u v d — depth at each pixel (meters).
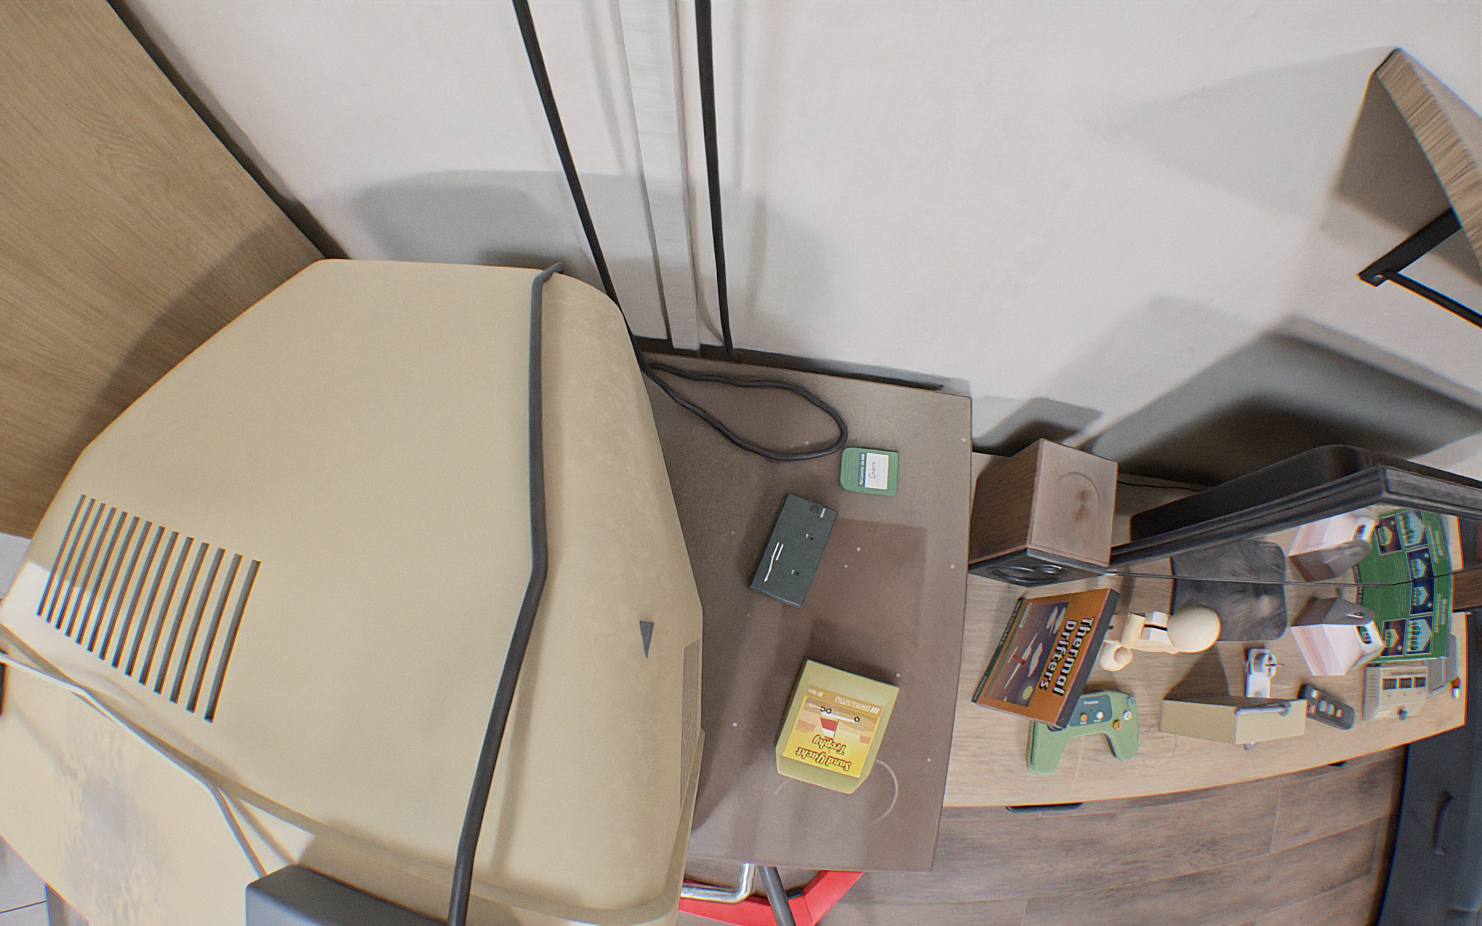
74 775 0.117
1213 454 0.647
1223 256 0.318
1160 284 0.367
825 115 0.294
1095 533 0.504
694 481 0.523
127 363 0.260
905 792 0.439
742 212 0.386
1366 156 0.198
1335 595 0.639
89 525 0.165
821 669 0.454
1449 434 0.431
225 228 0.326
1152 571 0.547
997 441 0.727
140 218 0.248
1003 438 0.714
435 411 0.214
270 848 0.121
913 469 0.530
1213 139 0.237
